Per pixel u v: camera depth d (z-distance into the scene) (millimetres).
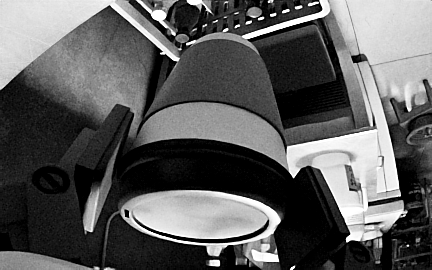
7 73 275
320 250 82
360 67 1252
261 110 101
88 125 624
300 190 106
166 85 118
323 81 922
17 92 470
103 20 719
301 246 90
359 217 640
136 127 767
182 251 810
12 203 53
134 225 102
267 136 95
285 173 88
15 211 51
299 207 102
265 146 90
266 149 89
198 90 102
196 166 79
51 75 552
